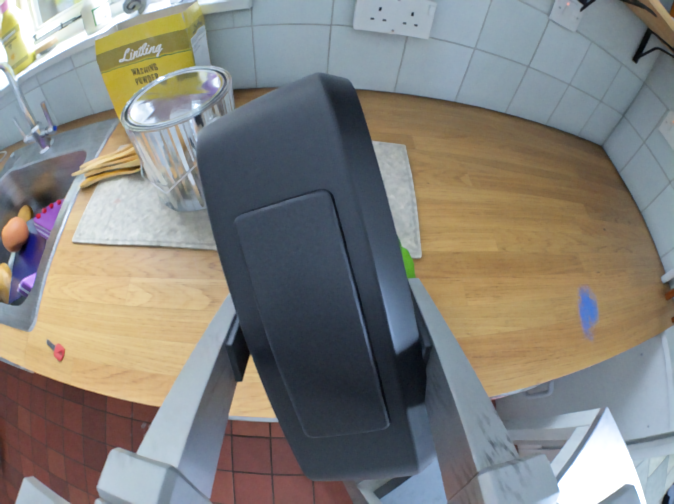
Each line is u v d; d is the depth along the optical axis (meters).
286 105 0.065
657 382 0.366
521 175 0.519
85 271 0.344
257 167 0.067
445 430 0.057
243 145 0.066
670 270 0.414
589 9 0.312
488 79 0.552
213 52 0.480
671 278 0.410
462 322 0.363
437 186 0.473
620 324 0.375
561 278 0.410
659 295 0.418
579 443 0.261
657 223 0.483
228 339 0.072
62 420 0.847
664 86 0.337
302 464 0.078
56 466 0.702
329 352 0.069
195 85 0.315
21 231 0.427
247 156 0.067
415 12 0.405
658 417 0.323
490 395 0.317
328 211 0.064
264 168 0.067
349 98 0.066
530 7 0.366
